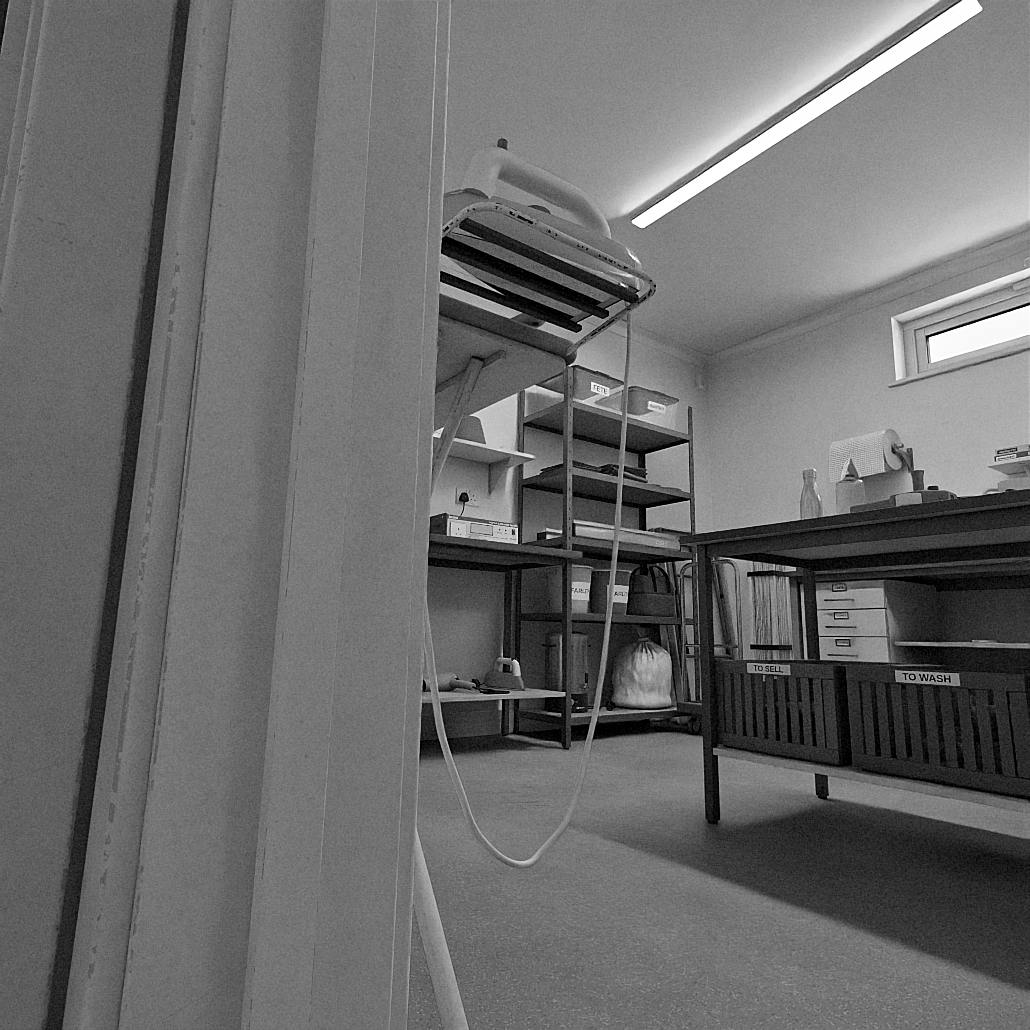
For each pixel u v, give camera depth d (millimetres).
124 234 380
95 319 366
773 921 1214
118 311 373
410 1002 923
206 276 343
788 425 4394
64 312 358
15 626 328
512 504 3735
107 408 363
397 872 361
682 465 4670
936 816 1993
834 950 1107
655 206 3198
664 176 3034
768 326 4448
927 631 3361
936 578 3453
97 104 381
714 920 1212
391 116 422
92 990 282
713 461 4844
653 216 3263
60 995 333
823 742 1656
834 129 2747
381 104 418
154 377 350
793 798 2174
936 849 1670
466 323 837
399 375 400
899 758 1517
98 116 380
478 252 718
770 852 1610
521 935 1134
